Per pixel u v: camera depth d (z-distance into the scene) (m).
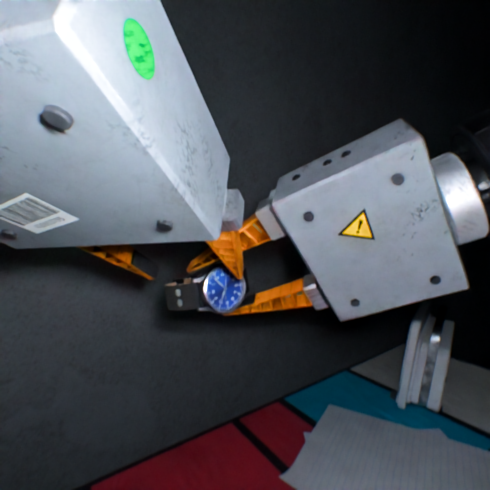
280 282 0.841
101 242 0.136
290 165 0.841
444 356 0.483
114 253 0.193
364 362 0.698
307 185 0.178
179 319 0.690
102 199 0.103
